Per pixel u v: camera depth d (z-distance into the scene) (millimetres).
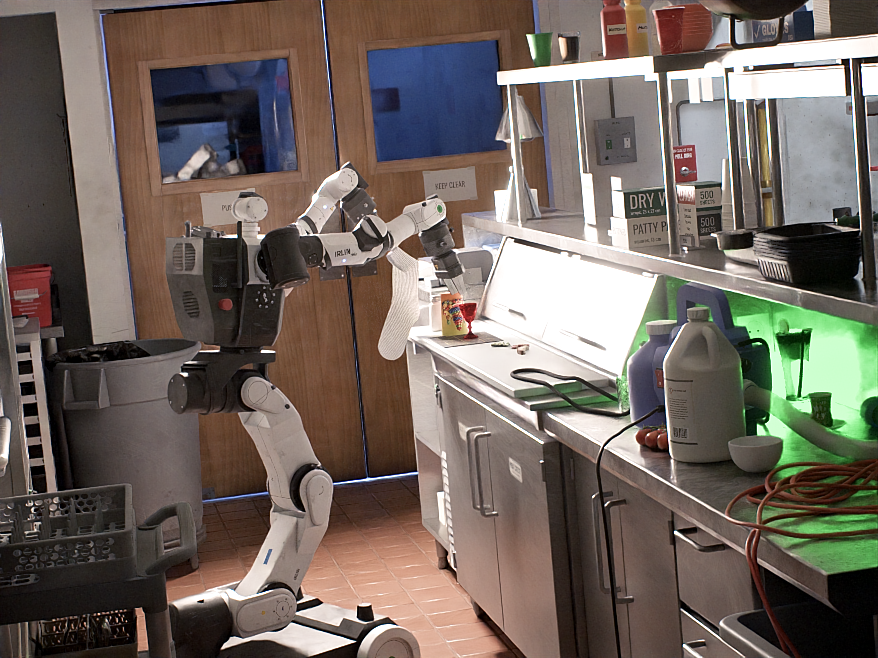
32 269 7279
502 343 5385
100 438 6712
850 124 8548
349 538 7256
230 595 5265
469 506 5448
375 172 8122
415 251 8206
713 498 3433
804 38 4066
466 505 5488
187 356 6799
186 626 5139
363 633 5319
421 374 6640
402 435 8283
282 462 5331
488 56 13412
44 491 6825
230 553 7191
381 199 8149
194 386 5136
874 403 3914
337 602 6361
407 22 8090
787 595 3399
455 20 8133
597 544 4211
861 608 2891
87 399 6684
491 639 5787
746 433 3933
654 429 3927
